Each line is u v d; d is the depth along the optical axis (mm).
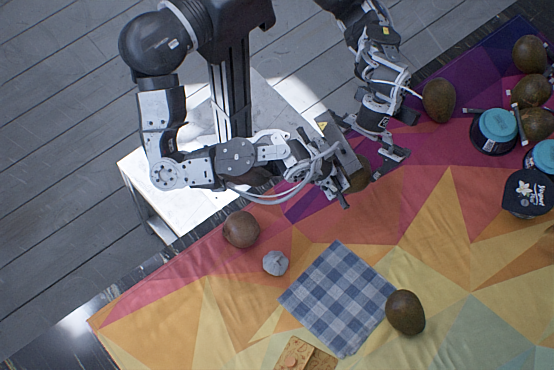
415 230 1630
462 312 1563
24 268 2382
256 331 1539
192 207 1964
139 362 1510
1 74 2651
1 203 2465
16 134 2562
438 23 2771
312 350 1296
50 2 2772
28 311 2330
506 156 1703
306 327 1542
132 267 2390
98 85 2642
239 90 1624
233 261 1595
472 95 1762
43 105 2607
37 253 2402
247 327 1542
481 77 1782
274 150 1268
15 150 2539
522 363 1525
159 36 1280
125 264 2394
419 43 2736
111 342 1524
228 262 1594
